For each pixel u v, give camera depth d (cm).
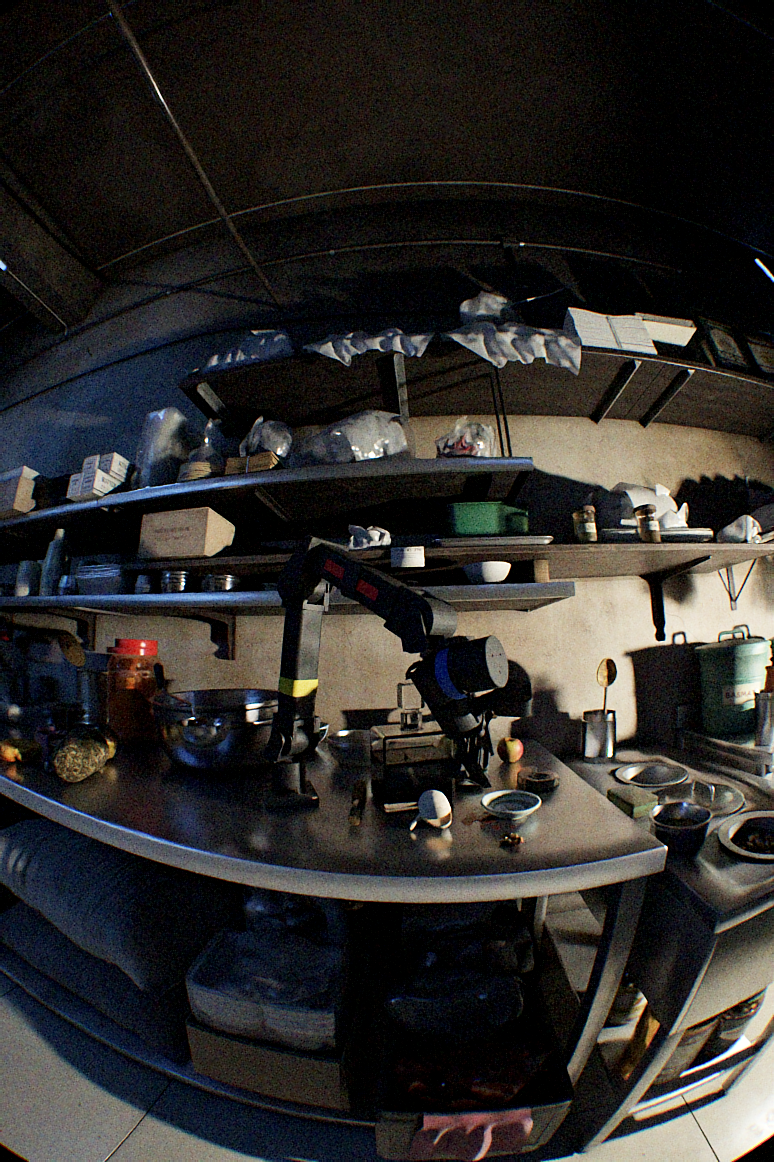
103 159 89.5
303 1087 30.0
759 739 62.3
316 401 114.2
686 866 34.3
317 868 39.3
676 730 96.4
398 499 100.6
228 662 117.5
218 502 98.4
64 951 49.5
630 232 134.0
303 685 62.8
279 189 138.4
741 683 76.6
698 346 92.2
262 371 98.0
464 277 134.9
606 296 126.8
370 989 63.5
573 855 37.6
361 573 55.1
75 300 153.4
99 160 89.0
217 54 52.6
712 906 24.5
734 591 101.1
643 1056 19.8
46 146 64.1
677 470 111.1
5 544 120.6
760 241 107.6
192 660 119.0
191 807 53.8
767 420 95.6
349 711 110.8
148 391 142.9
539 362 93.3
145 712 88.0
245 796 61.7
